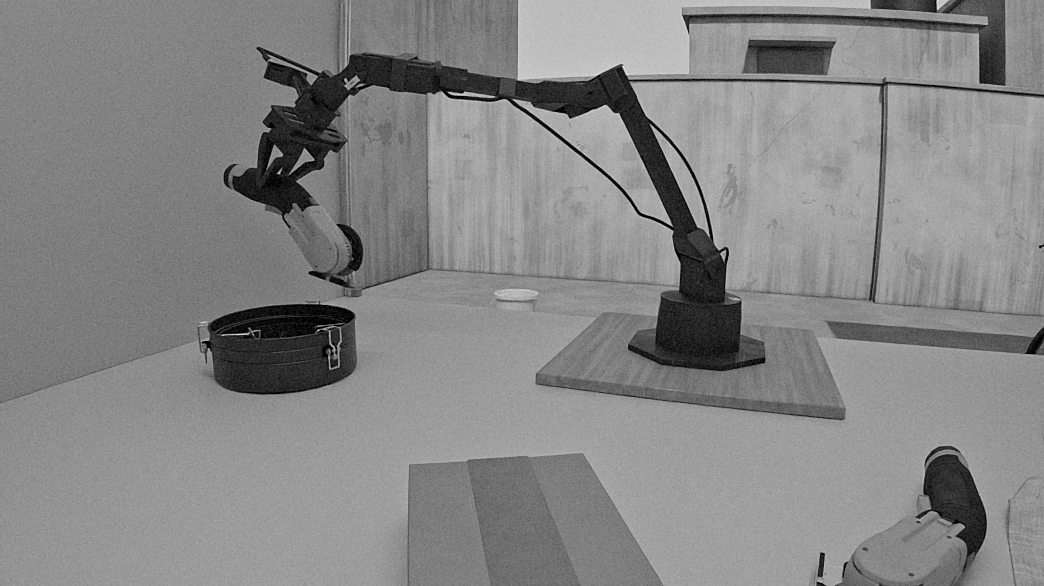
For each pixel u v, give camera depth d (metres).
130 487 0.475
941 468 0.421
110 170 0.777
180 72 0.873
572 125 5.486
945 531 0.339
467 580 0.307
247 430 0.617
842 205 4.741
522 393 0.749
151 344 0.873
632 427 0.644
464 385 0.777
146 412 0.647
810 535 0.424
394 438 0.613
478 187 5.942
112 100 0.763
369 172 5.142
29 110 0.641
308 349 0.736
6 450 0.512
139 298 0.847
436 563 0.321
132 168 0.813
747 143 4.948
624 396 0.738
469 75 0.743
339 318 0.896
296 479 0.517
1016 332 3.645
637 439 0.613
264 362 0.716
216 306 1.002
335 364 0.772
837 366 0.839
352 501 0.485
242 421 0.640
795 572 0.380
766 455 0.566
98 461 0.516
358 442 0.600
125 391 0.710
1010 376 0.755
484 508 0.381
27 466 0.486
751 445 0.590
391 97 5.353
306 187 1.204
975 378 0.756
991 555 0.363
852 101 4.552
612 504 0.386
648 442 0.605
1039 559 0.346
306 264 1.225
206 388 0.738
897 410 0.661
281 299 1.161
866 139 4.567
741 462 0.554
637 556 0.327
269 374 0.720
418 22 5.656
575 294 5.025
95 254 0.767
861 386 0.750
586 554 0.331
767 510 0.465
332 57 1.234
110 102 0.760
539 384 0.782
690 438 0.612
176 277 0.914
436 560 0.324
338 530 0.441
